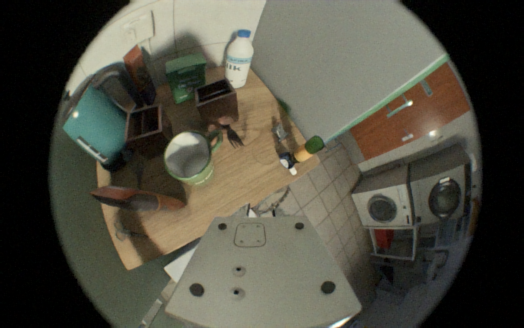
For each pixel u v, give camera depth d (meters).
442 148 0.421
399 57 0.063
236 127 0.308
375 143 1.254
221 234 0.070
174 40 0.162
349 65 0.154
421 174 0.627
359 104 0.187
